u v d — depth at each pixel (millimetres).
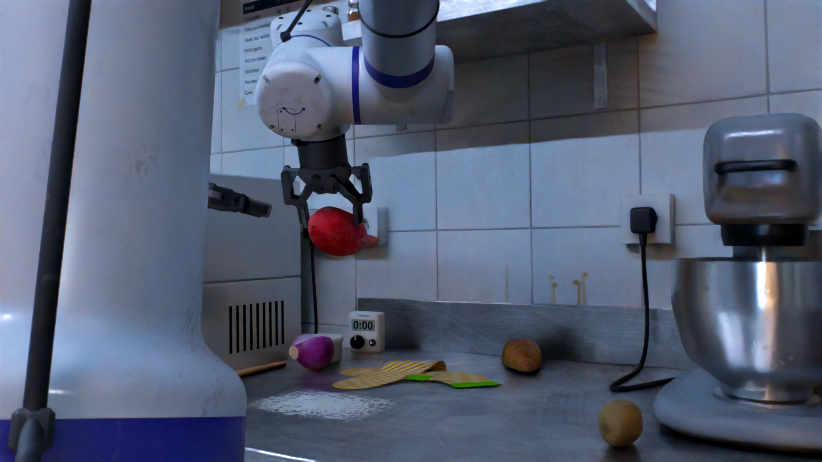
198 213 292
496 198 1373
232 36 1750
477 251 1392
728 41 1159
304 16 1003
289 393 1031
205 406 247
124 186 256
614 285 1251
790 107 1110
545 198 1321
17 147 241
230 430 262
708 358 762
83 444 211
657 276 1213
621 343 1229
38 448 191
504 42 1267
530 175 1339
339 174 1112
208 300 1304
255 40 1708
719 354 747
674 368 1182
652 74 1222
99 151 252
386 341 1483
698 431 740
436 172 1445
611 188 1257
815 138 735
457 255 1415
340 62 882
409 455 725
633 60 1240
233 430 265
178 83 284
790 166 700
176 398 236
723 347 741
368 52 821
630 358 1220
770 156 734
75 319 235
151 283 258
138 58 269
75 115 214
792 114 746
